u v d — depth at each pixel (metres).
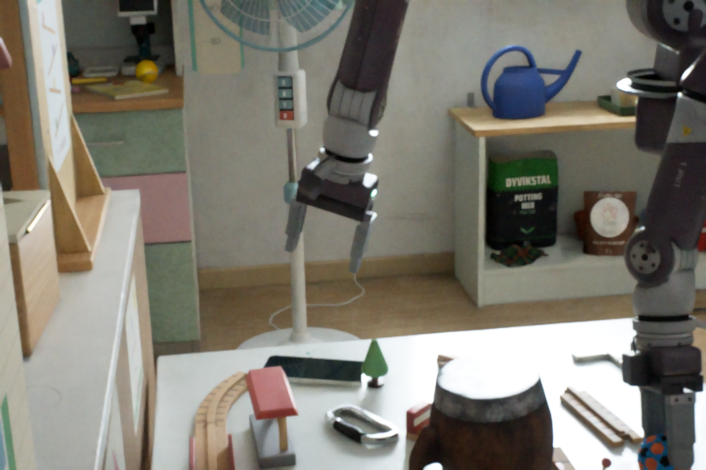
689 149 1.196
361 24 1.370
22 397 0.736
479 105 3.601
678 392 1.224
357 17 1.373
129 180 2.915
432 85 3.561
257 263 3.660
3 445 0.661
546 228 3.570
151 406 1.694
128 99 2.856
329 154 1.439
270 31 3.444
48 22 1.461
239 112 3.505
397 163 3.623
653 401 1.302
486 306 3.440
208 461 1.321
